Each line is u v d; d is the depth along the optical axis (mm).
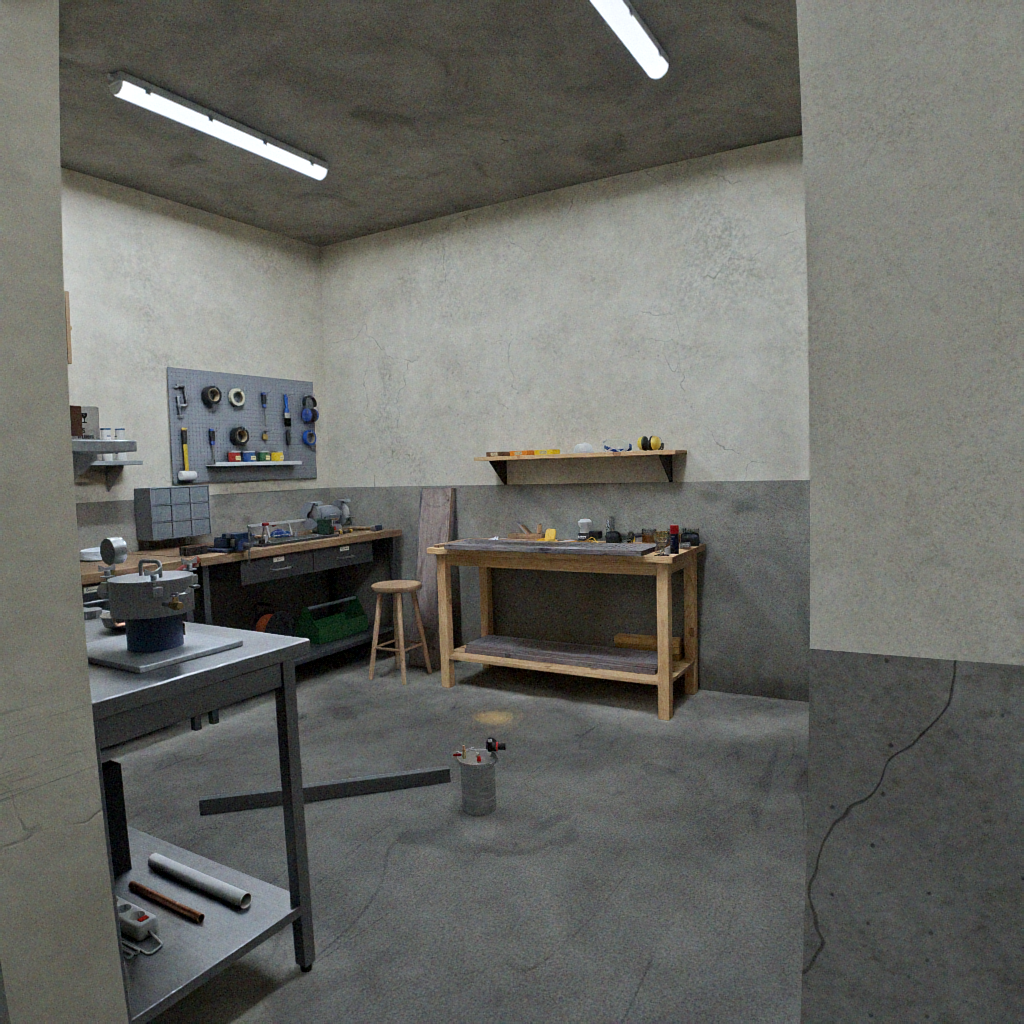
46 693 1182
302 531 5204
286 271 5118
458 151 3819
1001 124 383
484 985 1814
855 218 425
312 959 1881
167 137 3479
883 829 442
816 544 451
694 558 4054
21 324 1143
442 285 4874
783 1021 1641
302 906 1854
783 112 3438
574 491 4500
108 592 1717
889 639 434
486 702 4094
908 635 428
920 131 404
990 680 407
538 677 4548
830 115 427
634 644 4194
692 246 4022
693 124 3564
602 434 4379
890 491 428
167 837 2611
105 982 1257
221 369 4657
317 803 2881
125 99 3084
